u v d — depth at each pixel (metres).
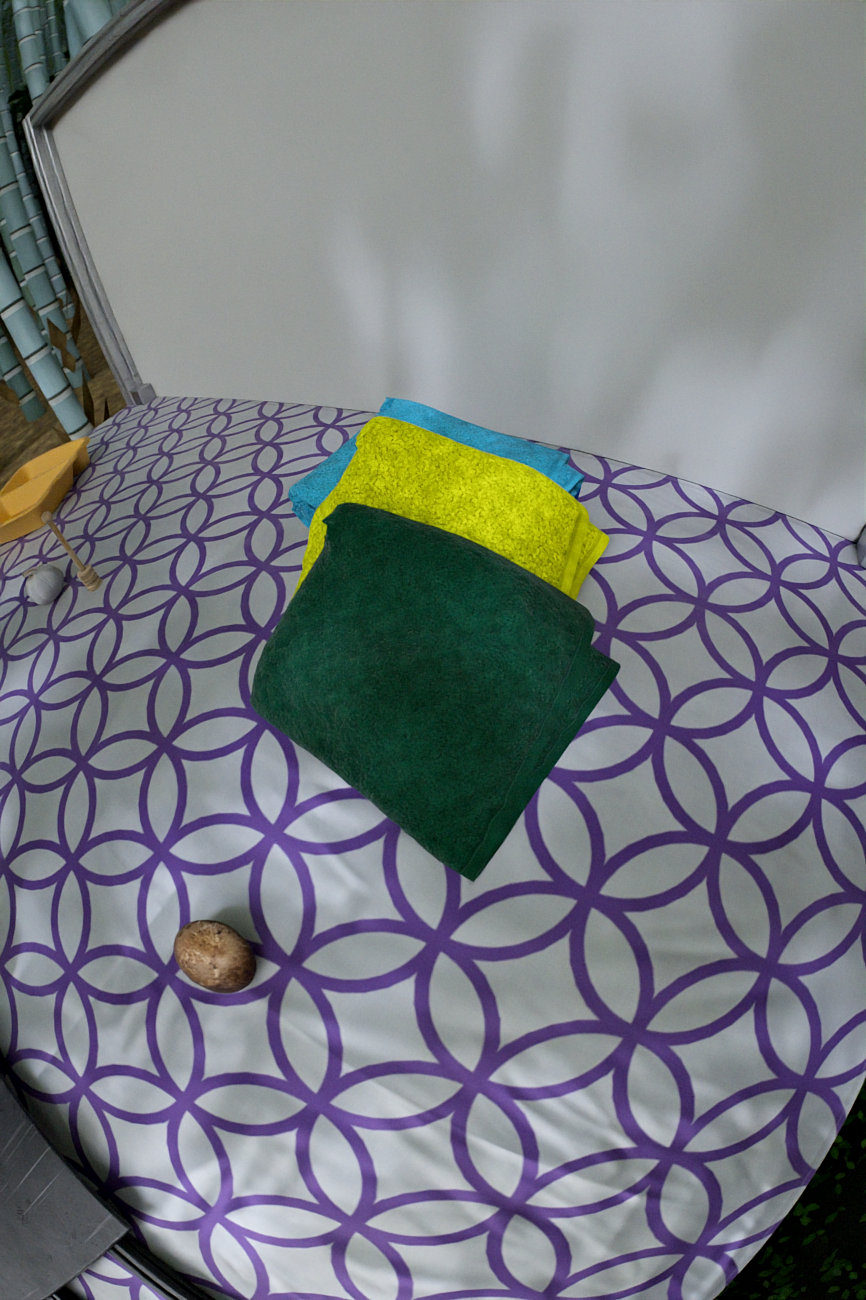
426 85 0.259
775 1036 0.165
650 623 0.356
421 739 0.282
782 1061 0.153
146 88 0.309
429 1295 0.087
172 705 0.368
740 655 0.325
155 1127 0.165
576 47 0.181
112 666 0.405
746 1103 0.143
